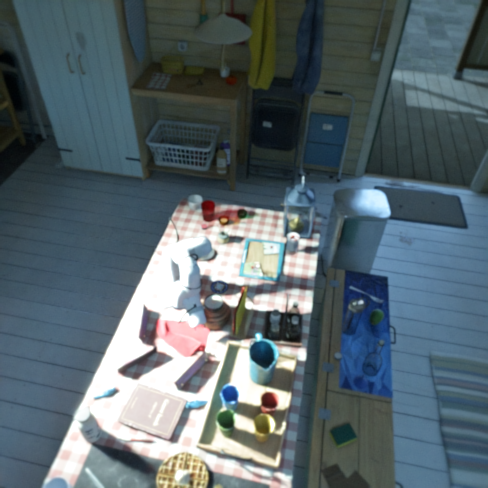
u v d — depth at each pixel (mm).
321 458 1944
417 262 3378
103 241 3490
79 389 2614
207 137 4121
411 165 4286
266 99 3786
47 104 3666
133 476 1590
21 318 2964
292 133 3806
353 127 3830
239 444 1670
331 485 1852
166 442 1677
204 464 1607
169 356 1936
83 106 3607
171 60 3673
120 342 1983
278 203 3852
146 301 2147
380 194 2972
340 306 2514
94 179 4056
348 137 3909
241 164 4258
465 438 2434
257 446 1666
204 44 3603
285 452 1657
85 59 3316
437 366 2743
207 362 1918
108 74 3362
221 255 2371
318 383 2179
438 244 3519
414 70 5821
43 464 2317
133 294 3121
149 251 3420
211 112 4015
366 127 3792
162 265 2314
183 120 4133
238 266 2317
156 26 3583
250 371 1804
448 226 3668
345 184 4057
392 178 4132
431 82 5575
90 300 3078
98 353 2785
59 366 2718
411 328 2952
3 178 4048
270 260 2345
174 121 4086
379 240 2962
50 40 3269
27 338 2855
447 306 3085
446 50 6310
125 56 3288
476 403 2581
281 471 1610
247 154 4245
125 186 3990
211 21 1617
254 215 2604
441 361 2768
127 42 3285
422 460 2358
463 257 3423
